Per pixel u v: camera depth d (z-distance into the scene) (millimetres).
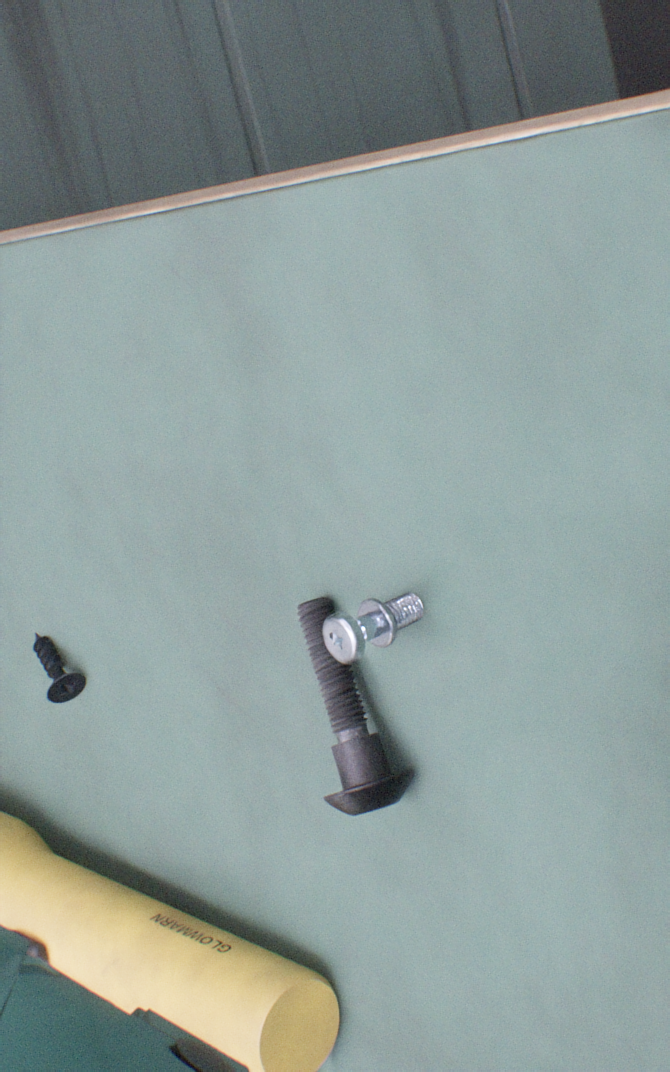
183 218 432
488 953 432
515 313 367
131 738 516
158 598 486
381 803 423
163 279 444
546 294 360
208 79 1120
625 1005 404
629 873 391
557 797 400
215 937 491
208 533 462
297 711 457
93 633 514
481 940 433
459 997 445
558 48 1276
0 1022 149
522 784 406
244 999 469
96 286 464
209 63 1120
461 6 1229
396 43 1199
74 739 538
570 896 406
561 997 418
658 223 336
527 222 358
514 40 1254
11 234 513
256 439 437
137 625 497
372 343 399
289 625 449
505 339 371
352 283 398
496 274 367
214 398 444
